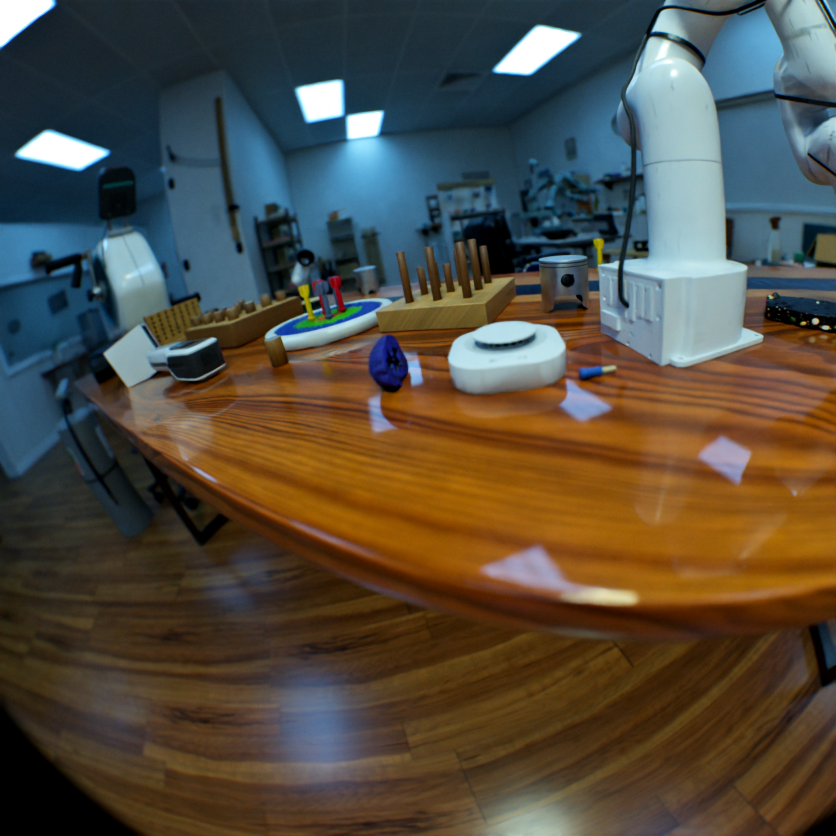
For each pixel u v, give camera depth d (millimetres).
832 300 328
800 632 363
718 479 132
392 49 2497
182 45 1283
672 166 229
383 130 5049
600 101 3607
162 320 639
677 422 183
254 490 177
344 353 418
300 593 767
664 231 260
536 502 149
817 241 835
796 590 67
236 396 331
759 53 1506
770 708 246
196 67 1639
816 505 94
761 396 182
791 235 2032
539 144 5276
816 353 212
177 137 1902
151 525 974
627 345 304
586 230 2346
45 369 1777
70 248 2255
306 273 925
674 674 425
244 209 2517
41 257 1661
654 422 189
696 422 178
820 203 1700
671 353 253
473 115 5040
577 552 118
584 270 420
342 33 2007
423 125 5200
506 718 425
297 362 415
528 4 1934
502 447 195
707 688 362
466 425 224
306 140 4529
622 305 296
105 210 562
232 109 2167
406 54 2655
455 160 5840
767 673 323
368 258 5857
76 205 2560
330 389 314
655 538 114
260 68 2113
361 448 213
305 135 4297
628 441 178
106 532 870
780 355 226
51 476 1216
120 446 1666
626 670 474
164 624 557
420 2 1790
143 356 470
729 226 2525
